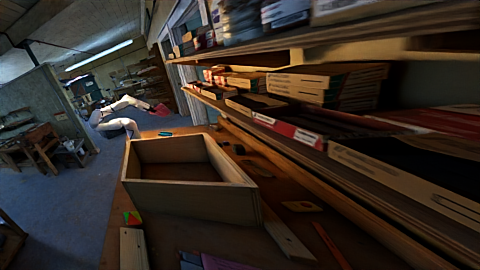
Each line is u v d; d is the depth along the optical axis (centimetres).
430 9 8.9
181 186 54.1
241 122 46.1
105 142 332.9
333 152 25.5
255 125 41.8
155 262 50.7
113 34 461.9
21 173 326.2
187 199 56.1
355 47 34.8
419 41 11.5
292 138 32.9
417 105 29.3
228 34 36.9
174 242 54.3
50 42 343.2
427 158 19.9
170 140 87.6
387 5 11.5
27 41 230.8
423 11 9.1
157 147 93.4
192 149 85.2
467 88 24.1
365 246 39.4
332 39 13.7
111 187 191.7
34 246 149.1
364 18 12.8
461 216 15.2
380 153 23.9
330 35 13.7
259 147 76.8
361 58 34.5
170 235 56.8
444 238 15.2
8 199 245.7
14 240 149.3
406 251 34.3
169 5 154.5
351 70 31.7
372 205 42.6
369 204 43.2
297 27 24.0
